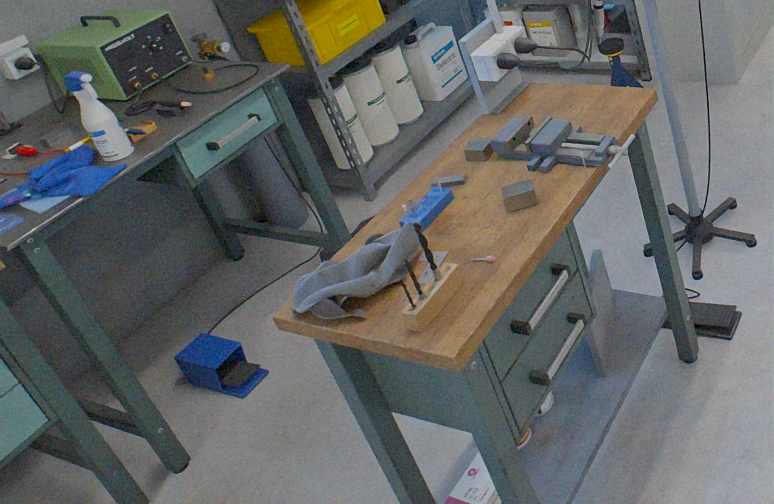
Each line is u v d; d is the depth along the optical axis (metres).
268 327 2.648
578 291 1.636
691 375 2.180
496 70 1.847
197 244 2.947
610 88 1.925
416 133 3.442
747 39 3.655
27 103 2.444
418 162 3.417
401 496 1.629
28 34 2.444
